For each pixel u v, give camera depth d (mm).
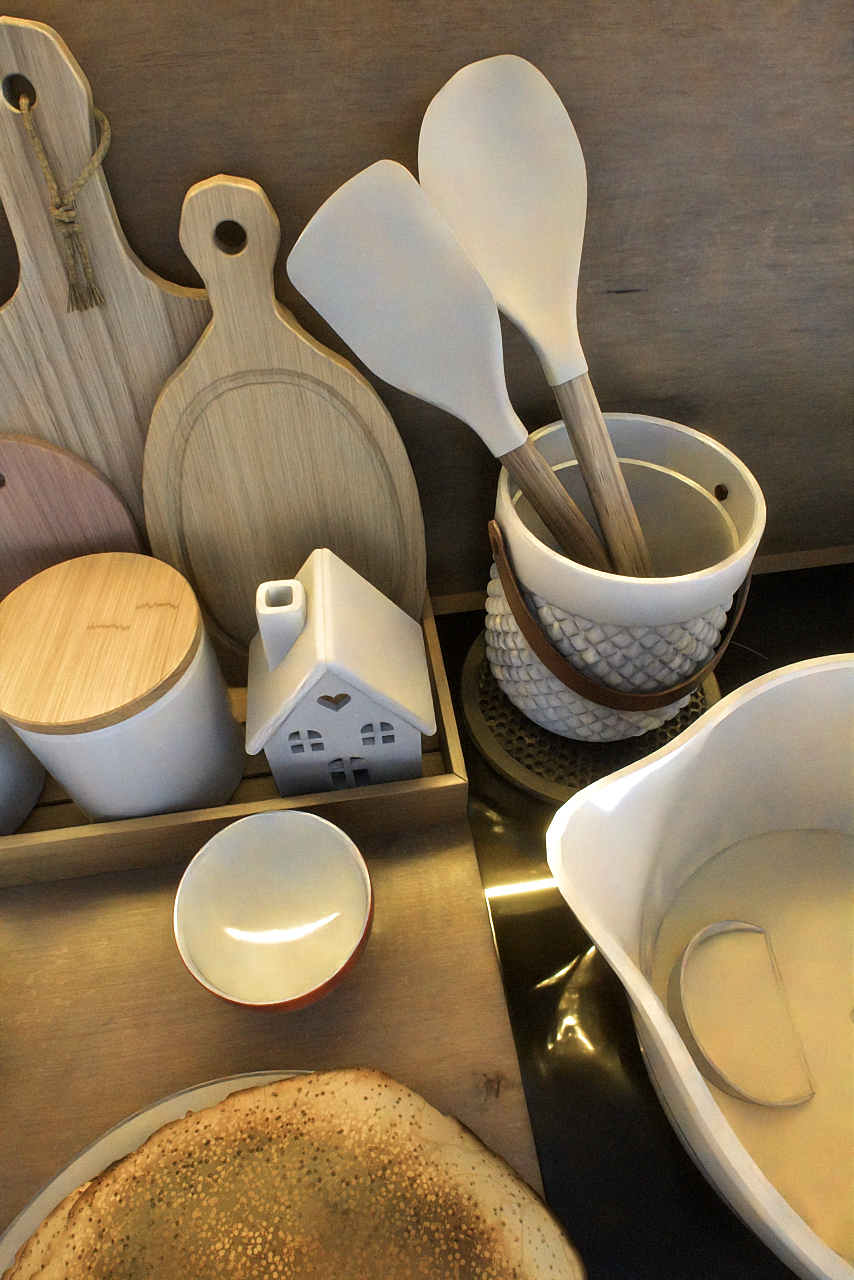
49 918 384
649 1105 323
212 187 274
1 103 255
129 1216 259
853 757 332
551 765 429
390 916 383
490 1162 285
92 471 354
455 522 465
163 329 319
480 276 286
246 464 357
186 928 338
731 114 307
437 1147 281
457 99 285
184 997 359
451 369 319
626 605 325
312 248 279
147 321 316
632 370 399
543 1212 275
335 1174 267
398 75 280
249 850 375
